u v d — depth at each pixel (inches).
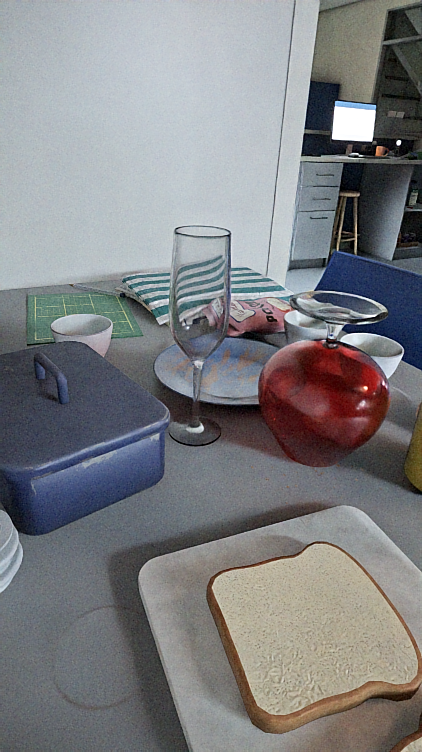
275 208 47.27
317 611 11.89
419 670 10.68
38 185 36.43
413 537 15.55
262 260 49.41
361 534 14.98
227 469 18.25
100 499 15.62
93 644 11.82
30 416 15.63
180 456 18.84
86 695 10.75
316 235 158.24
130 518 15.71
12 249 37.50
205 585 13.01
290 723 9.72
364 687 10.28
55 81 34.07
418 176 192.18
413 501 17.13
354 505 16.79
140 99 37.25
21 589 13.12
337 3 208.56
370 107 168.48
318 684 10.29
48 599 12.88
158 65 36.82
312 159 144.80
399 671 10.63
